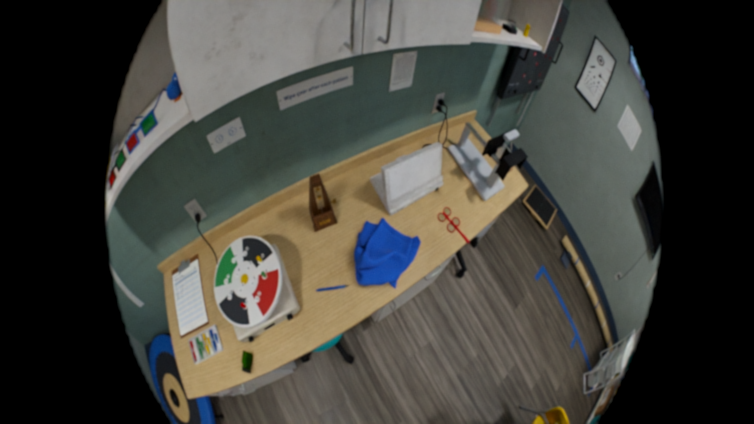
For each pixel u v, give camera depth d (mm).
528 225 2053
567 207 2023
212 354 605
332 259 911
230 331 689
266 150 787
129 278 488
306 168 985
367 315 817
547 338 1470
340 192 1075
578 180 1796
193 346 599
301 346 724
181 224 684
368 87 876
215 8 196
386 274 864
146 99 300
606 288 1564
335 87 783
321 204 915
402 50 828
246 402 1042
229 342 666
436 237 1015
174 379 740
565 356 1363
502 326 1534
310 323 773
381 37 419
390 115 1067
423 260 954
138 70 202
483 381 1314
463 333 1499
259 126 700
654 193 661
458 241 1016
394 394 1255
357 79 819
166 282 690
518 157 961
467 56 1046
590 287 1614
